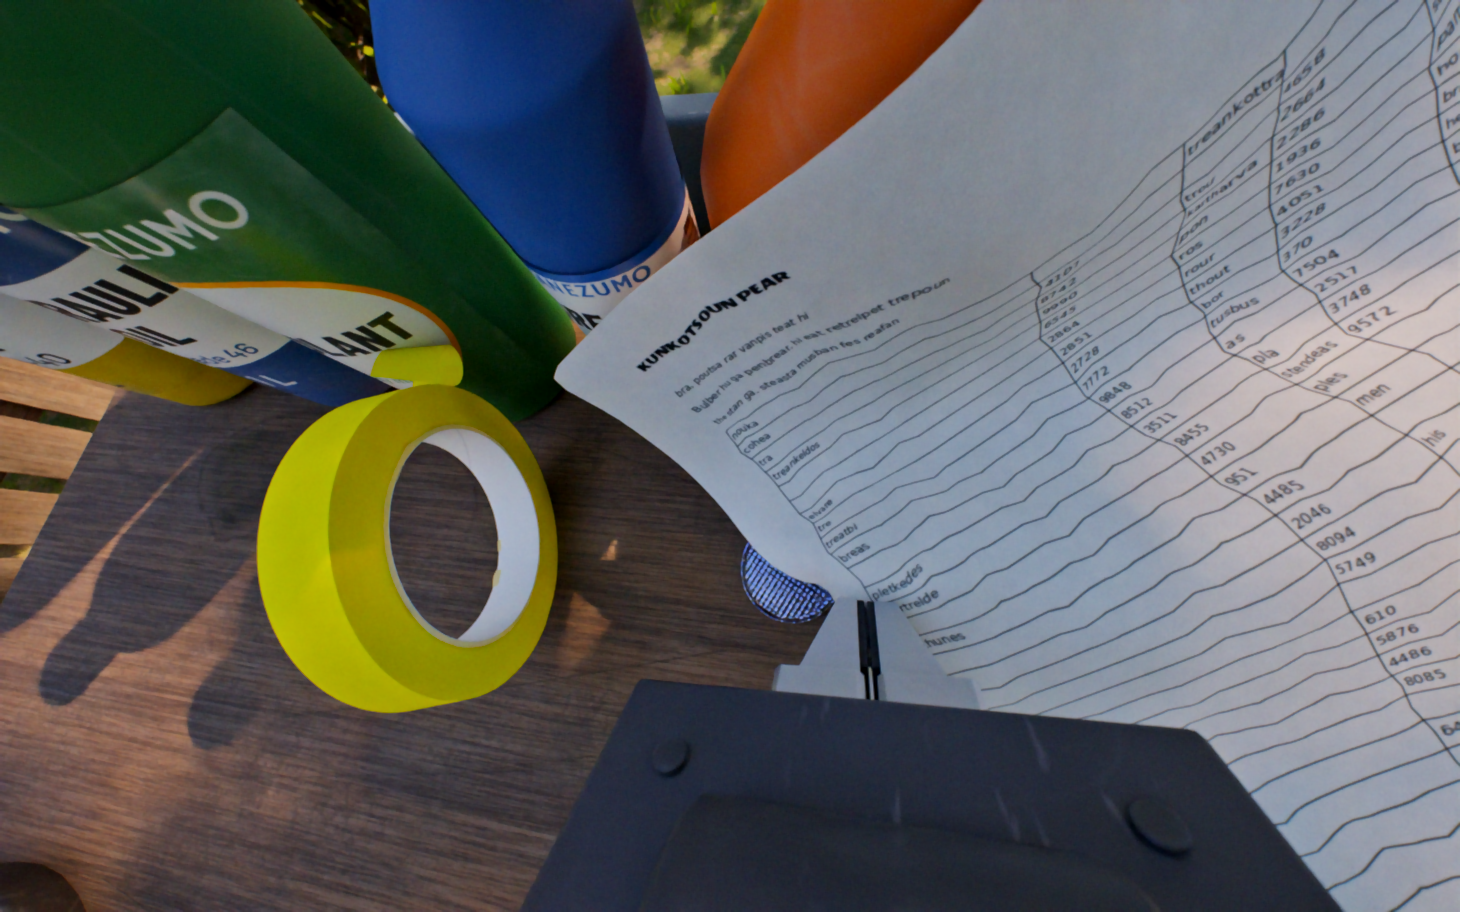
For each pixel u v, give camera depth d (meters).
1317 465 0.111
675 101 0.187
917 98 0.070
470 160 0.085
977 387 0.144
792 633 0.184
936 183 0.080
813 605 0.185
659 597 0.195
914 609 0.124
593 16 0.077
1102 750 0.066
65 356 0.202
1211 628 0.113
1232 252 0.121
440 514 0.222
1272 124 0.097
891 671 0.101
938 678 0.094
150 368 0.224
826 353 0.131
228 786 0.197
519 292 0.185
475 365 0.178
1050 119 0.076
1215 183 0.104
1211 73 0.084
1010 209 0.086
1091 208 0.093
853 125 0.079
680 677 0.185
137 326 0.164
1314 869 0.113
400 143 0.130
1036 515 0.130
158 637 0.223
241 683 0.210
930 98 0.070
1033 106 0.074
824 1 0.070
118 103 0.082
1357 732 0.115
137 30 0.079
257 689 0.208
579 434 0.224
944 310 0.112
